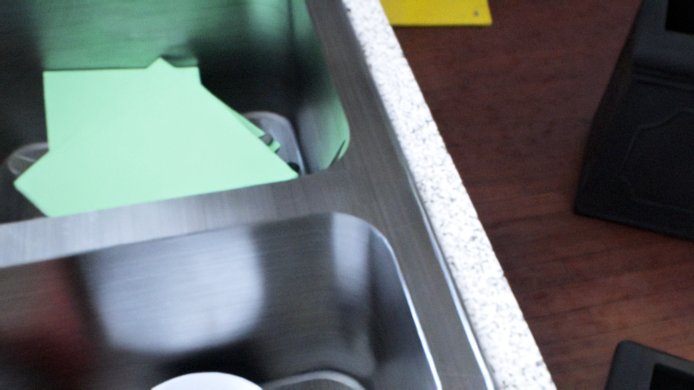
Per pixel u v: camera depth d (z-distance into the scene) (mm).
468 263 387
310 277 458
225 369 533
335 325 511
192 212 403
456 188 421
